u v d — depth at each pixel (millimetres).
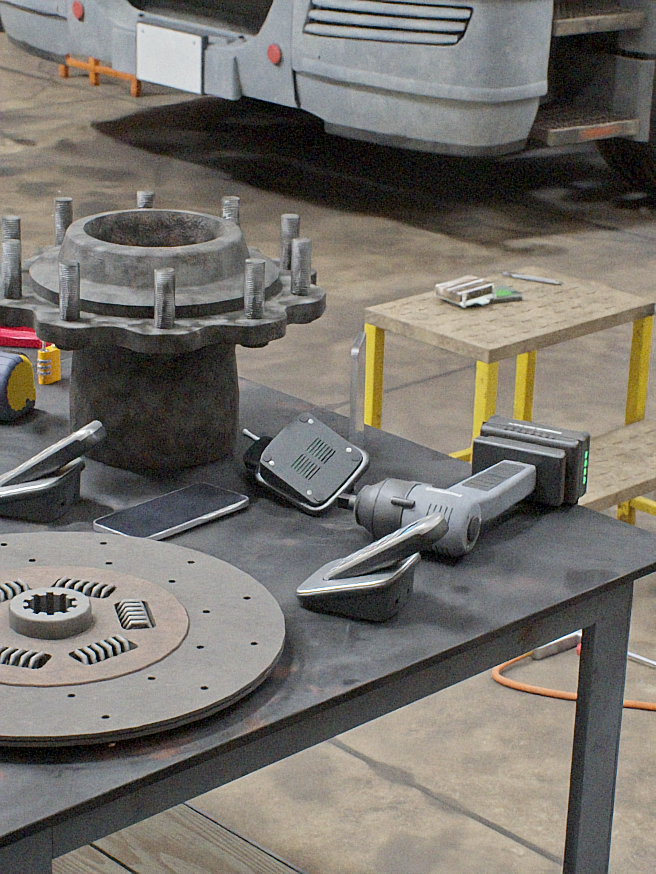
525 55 6084
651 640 3982
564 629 2182
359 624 2032
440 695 3747
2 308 2314
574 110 6581
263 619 1979
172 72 6768
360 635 2009
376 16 6142
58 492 2240
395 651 1980
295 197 7058
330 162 7547
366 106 6277
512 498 2258
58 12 7159
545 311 4213
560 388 5321
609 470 4104
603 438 4269
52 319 2271
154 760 1774
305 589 2057
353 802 3393
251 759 1898
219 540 2210
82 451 2216
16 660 1899
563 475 2297
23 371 2519
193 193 7066
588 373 5438
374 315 4180
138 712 1801
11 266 2323
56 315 2285
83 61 9182
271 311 2323
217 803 3377
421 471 2412
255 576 2128
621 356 5577
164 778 1767
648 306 4291
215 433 2412
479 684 3791
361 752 3546
